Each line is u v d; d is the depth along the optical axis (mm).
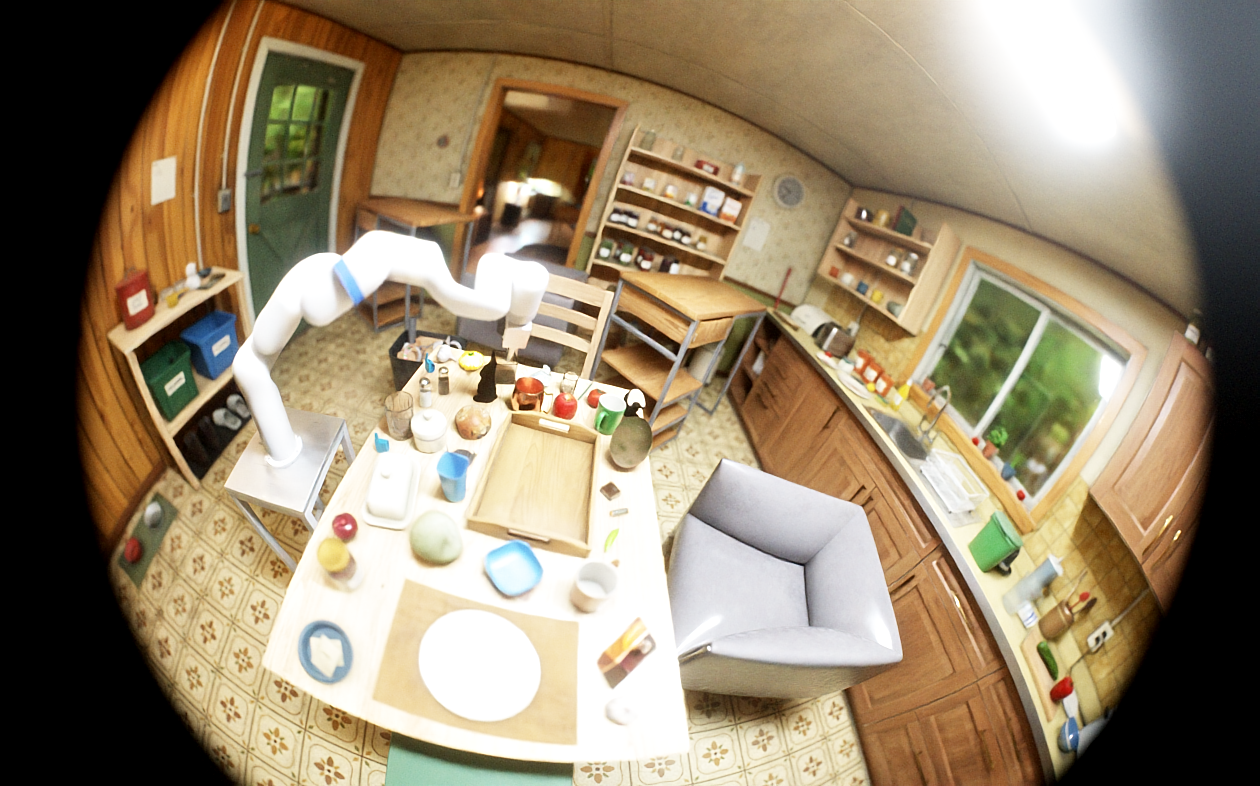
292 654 201
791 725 837
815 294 2876
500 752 259
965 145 741
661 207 2492
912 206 1745
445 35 1167
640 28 1070
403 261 466
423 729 238
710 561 1037
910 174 1424
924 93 636
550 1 852
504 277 606
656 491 1883
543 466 800
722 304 1814
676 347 2950
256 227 876
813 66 916
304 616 267
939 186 1283
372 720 204
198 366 611
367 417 1477
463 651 380
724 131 2155
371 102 1389
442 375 832
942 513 928
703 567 1016
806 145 2060
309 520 460
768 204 2523
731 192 2446
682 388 1961
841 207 2528
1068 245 600
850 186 2406
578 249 2625
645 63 1553
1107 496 302
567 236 6992
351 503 494
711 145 2224
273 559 641
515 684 366
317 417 635
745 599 911
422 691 290
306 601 290
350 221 1902
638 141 2168
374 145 1737
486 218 4565
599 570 570
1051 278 750
